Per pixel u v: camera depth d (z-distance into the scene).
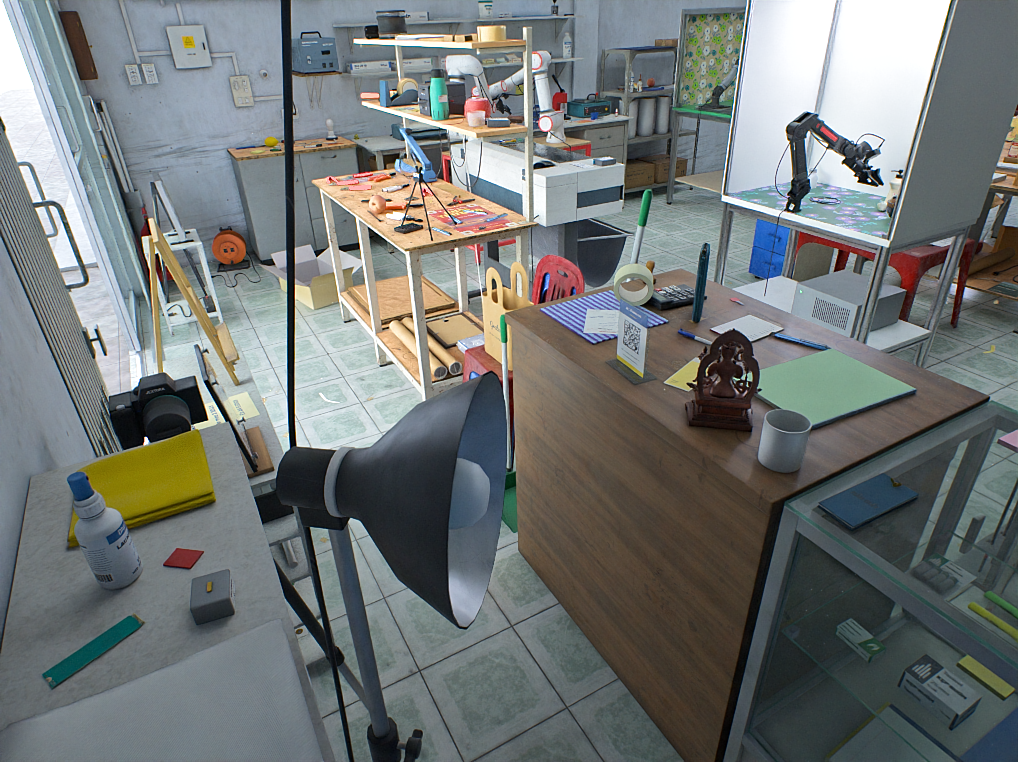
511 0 5.275
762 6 2.877
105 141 4.272
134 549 0.638
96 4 4.029
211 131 4.626
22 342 0.942
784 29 2.991
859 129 3.141
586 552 1.724
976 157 2.568
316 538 2.272
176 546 0.681
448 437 0.457
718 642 1.299
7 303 0.925
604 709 1.679
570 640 1.867
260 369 3.406
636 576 1.522
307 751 0.448
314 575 0.648
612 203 3.112
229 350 1.856
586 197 3.023
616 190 3.091
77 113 3.817
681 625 1.404
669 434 1.227
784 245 4.005
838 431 1.202
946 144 2.436
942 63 2.226
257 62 4.585
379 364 3.378
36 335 1.035
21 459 0.786
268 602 0.611
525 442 1.890
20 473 0.767
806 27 3.048
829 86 3.221
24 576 0.651
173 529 0.705
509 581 2.070
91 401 1.305
